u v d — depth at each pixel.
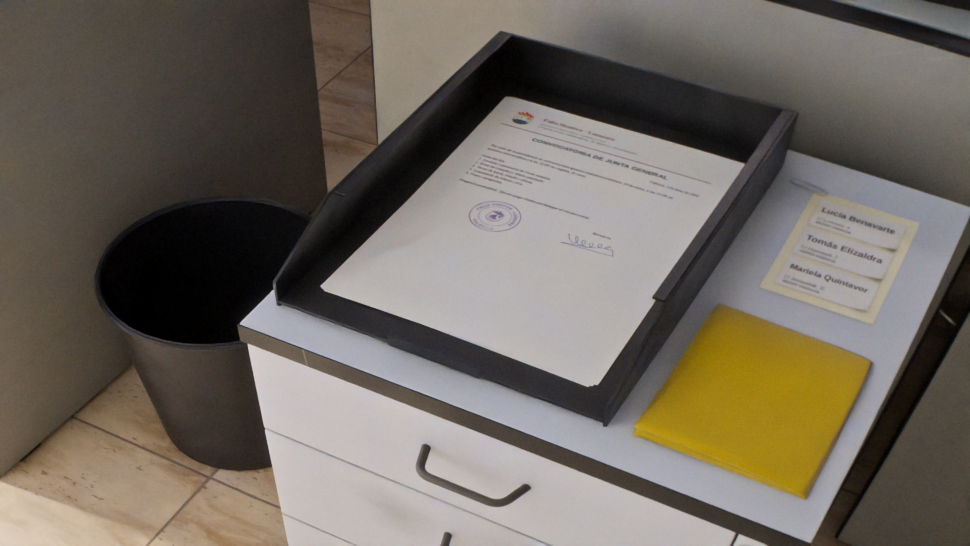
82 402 1.637
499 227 0.937
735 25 0.973
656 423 0.808
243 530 1.509
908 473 1.255
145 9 1.320
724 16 0.972
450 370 0.860
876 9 0.919
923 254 0.899
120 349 1.643
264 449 1.518
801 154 0.982
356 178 0.903
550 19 1.073
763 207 0.943
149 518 1.531
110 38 1.302
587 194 0.954
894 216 0.927
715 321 0.852
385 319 0.886
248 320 0.906
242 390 1.387
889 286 0.879
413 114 0.948
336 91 2.064
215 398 1.401
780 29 0.953
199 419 1.456
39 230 1.383
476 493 0.875
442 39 1.162
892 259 0.897
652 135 0.999
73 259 1.461
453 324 0.876
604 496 0.835
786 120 0.915
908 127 0.959
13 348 1.459
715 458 0.787
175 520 1.526
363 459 0.978
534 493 0.881
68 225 1.420
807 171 0.968
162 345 1.311
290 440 1.019
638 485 0.797
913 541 1.339
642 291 0.883
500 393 0.843
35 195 1.346
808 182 0.959
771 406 0.809
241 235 1.501
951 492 1.240
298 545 1.192
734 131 0.968
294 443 1.019
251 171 1.666
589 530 0.882
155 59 1.381
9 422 1.530
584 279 0.895
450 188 0.970
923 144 0.964
